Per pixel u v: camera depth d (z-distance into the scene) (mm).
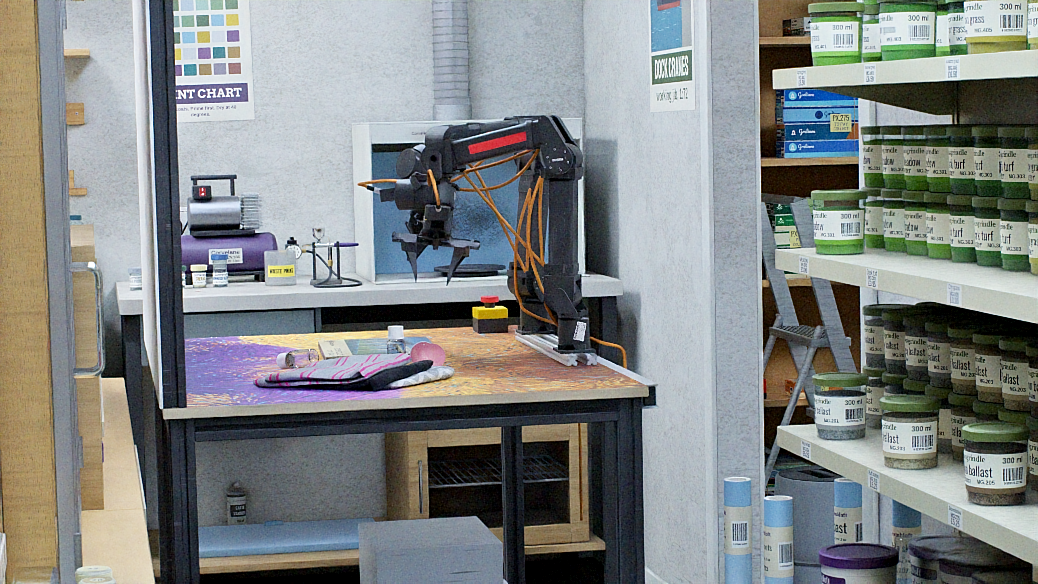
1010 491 2701
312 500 6211
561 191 4183
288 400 3744
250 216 5920
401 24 6159
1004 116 3271
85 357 2802
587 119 6252
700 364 5182
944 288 2730
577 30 6259
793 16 6375
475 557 4369
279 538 5835
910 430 2981
